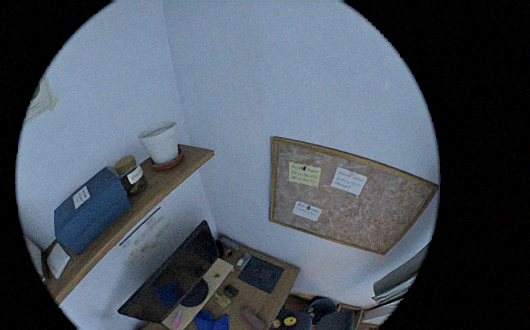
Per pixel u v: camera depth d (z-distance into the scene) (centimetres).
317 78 31.1
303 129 42.1
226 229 104.5
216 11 30.0
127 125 45.4
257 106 45.9
